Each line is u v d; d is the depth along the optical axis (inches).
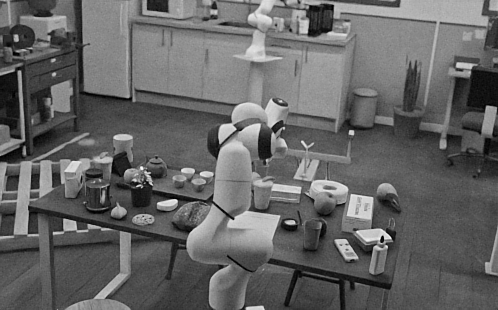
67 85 245.90
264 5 229.60
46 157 203.26
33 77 215.91
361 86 259.26
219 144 76.10
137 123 242.26
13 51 196.48
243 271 72.91
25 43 205.79
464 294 140.29
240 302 75.12
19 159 200.26
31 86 198.51
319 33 240.29
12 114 218.02
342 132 246.89
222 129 77.11
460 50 242.97
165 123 244.34
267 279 141.32
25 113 199.38
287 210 107.25
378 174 206.49
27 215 153.36
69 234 147.96
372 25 250.62
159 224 99.54
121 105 263.93
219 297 74.25
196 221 96.70
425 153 229.09
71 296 130.54
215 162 208.00
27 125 200.53
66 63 214.97
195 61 254.67
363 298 136.34
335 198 105.83
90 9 261.36
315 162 159.74
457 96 241.73
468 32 240.15
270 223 102.17
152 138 226.85
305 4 251.03
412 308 133.82
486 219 178.41
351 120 254.04
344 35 240.62
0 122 208.96
